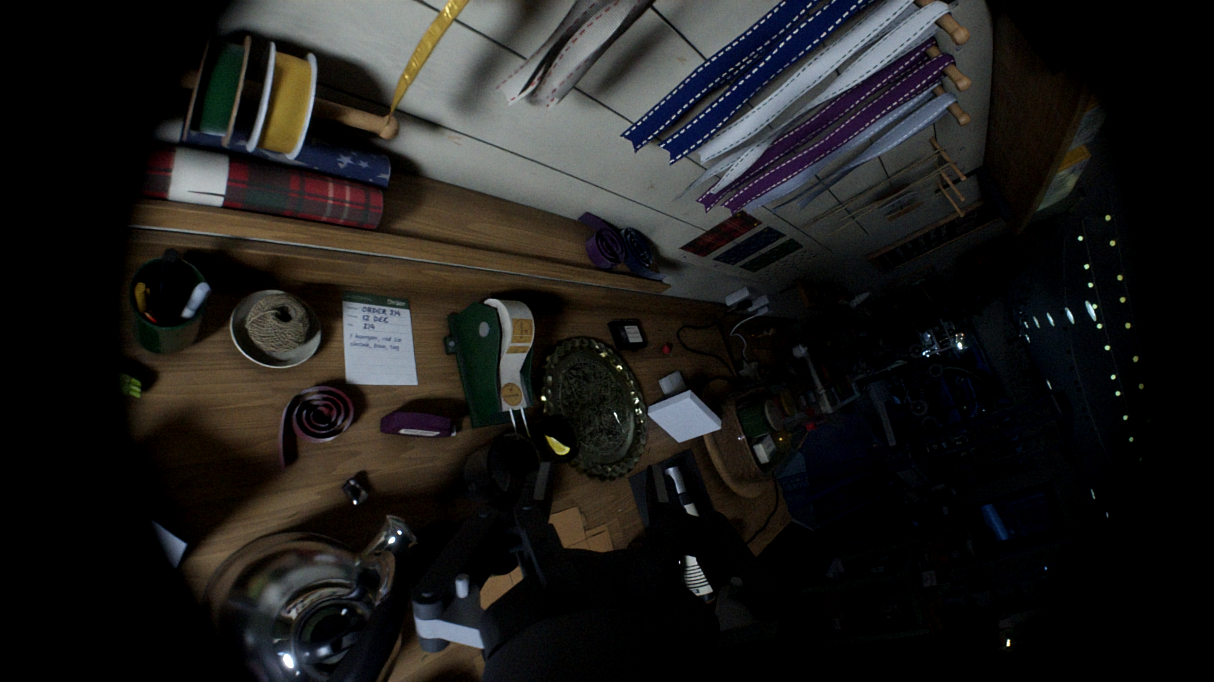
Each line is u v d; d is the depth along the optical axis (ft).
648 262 2.598
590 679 0.332
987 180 3.358
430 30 0.913
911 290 9.339
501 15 1.153
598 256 2.216
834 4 1.182
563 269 1.987
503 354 2.327
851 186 3.005
